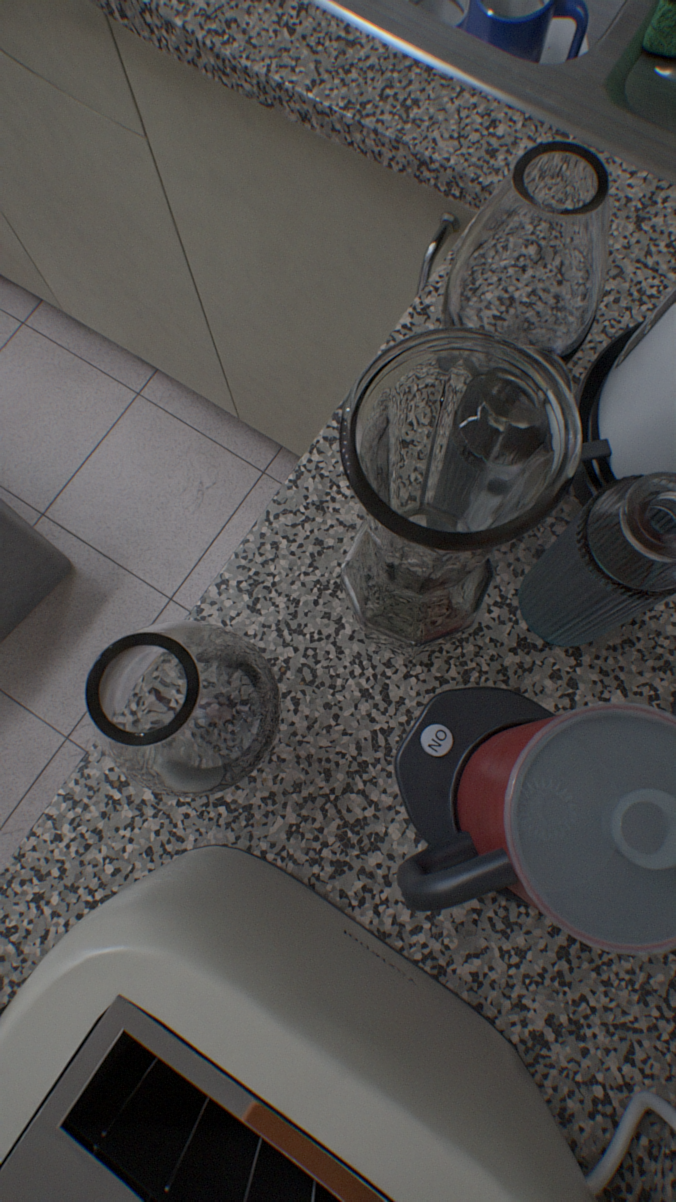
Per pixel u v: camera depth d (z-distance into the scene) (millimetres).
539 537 432
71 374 1486
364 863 392
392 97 513
